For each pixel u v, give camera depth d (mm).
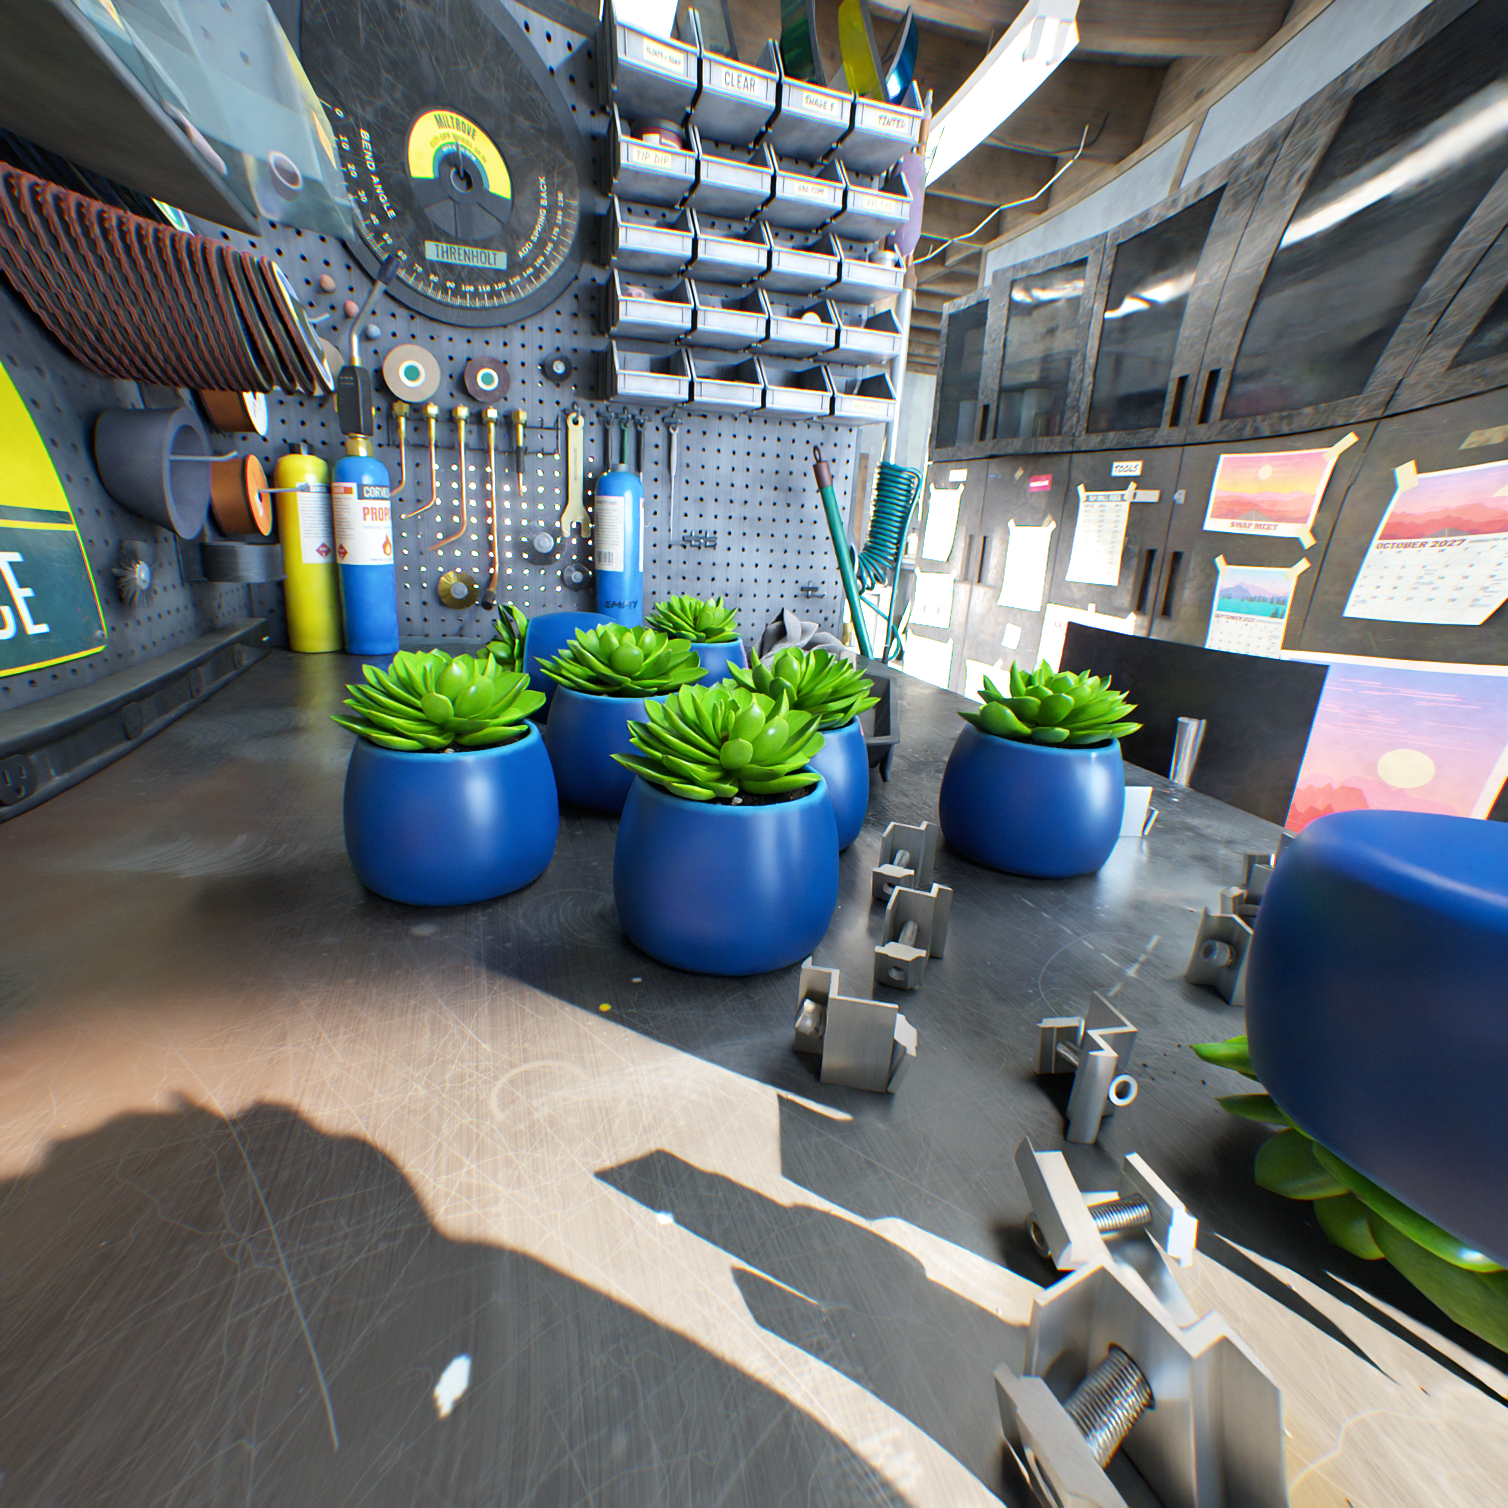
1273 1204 265
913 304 1333
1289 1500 202
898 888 391
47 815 516
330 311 1037
